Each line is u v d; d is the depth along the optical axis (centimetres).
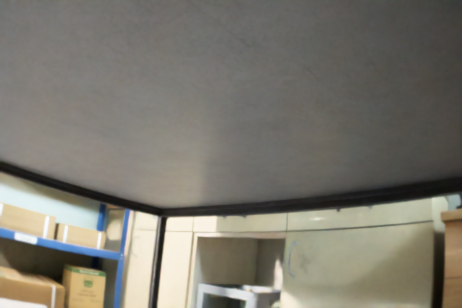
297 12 26.1
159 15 27.9
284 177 75.4
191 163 71.3
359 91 36.9
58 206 215.3
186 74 37.4
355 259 103.7
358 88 36.3
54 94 44.2
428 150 51.6
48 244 164.2
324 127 47.6
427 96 35.4
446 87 32.7
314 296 109.4
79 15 27.7
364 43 28.5
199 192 99.9
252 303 131.4
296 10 25.8
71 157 77.0
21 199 194.9
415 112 39.6
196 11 27.2
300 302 112.4
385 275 94.0
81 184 110.6
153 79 39.0
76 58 35.0
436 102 36.3
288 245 125.1
